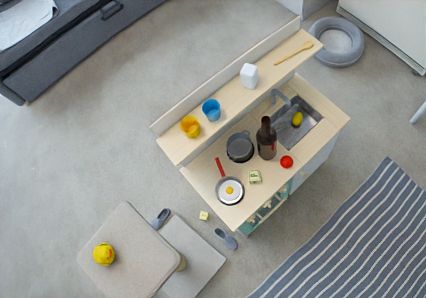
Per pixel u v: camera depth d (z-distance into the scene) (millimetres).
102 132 1658
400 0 1636
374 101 1835
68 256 1309
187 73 1870
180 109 796
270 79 901
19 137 1601
